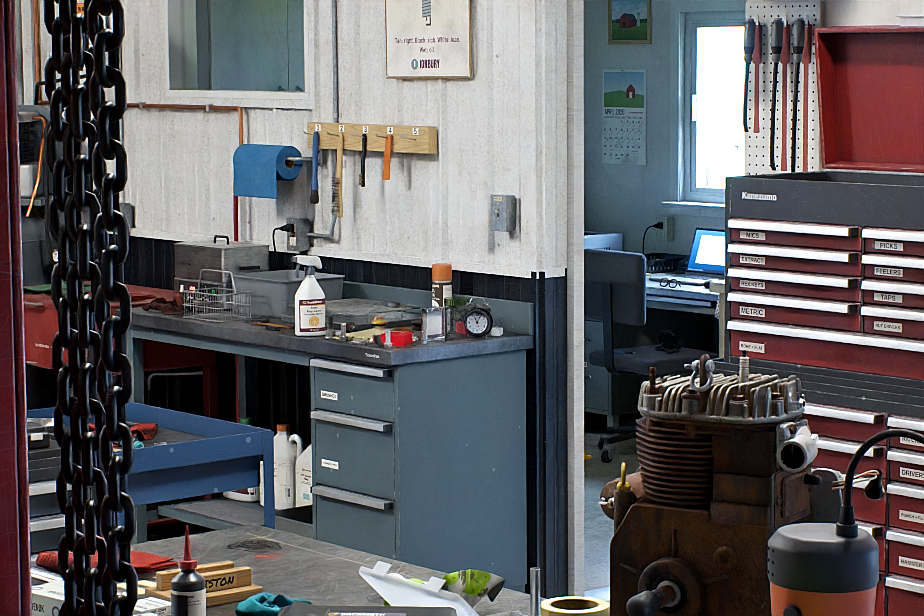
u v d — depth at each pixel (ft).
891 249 18.553
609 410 35.246
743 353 10.372
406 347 23.577
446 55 25.235
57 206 5.386
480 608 12.713
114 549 5.279
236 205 28.183
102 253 5.215
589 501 30.913
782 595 7.702
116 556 5.285
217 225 28.878
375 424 23.638
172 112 29.395
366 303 25.919
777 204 19.421
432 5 25.347
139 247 30.149
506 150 24.731
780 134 21.234
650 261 36.117
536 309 24.483
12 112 4.750
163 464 18.755
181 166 29.373
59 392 5.426
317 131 26.890
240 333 25.255
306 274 24.493
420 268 25.974
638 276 32.956
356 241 26.708
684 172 37.068
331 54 26.882
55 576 13.252
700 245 35.459
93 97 5.198
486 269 25.029
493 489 24.398
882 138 20.315
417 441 23.681
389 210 26.308
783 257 19.416
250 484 19.453
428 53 25.459
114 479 5.258
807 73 20.935
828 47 20.505
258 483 19.505
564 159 24.660
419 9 25.517
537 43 24.196
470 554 24.263
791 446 10.167
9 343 4.786
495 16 24.712
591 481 32.313
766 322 19.624
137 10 29.822
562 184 24.670
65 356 27.683
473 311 24.194
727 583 10.260
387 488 23.716
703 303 33.478
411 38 25.657
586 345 35.516
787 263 19.388
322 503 24.568
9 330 4.783
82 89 5.303
